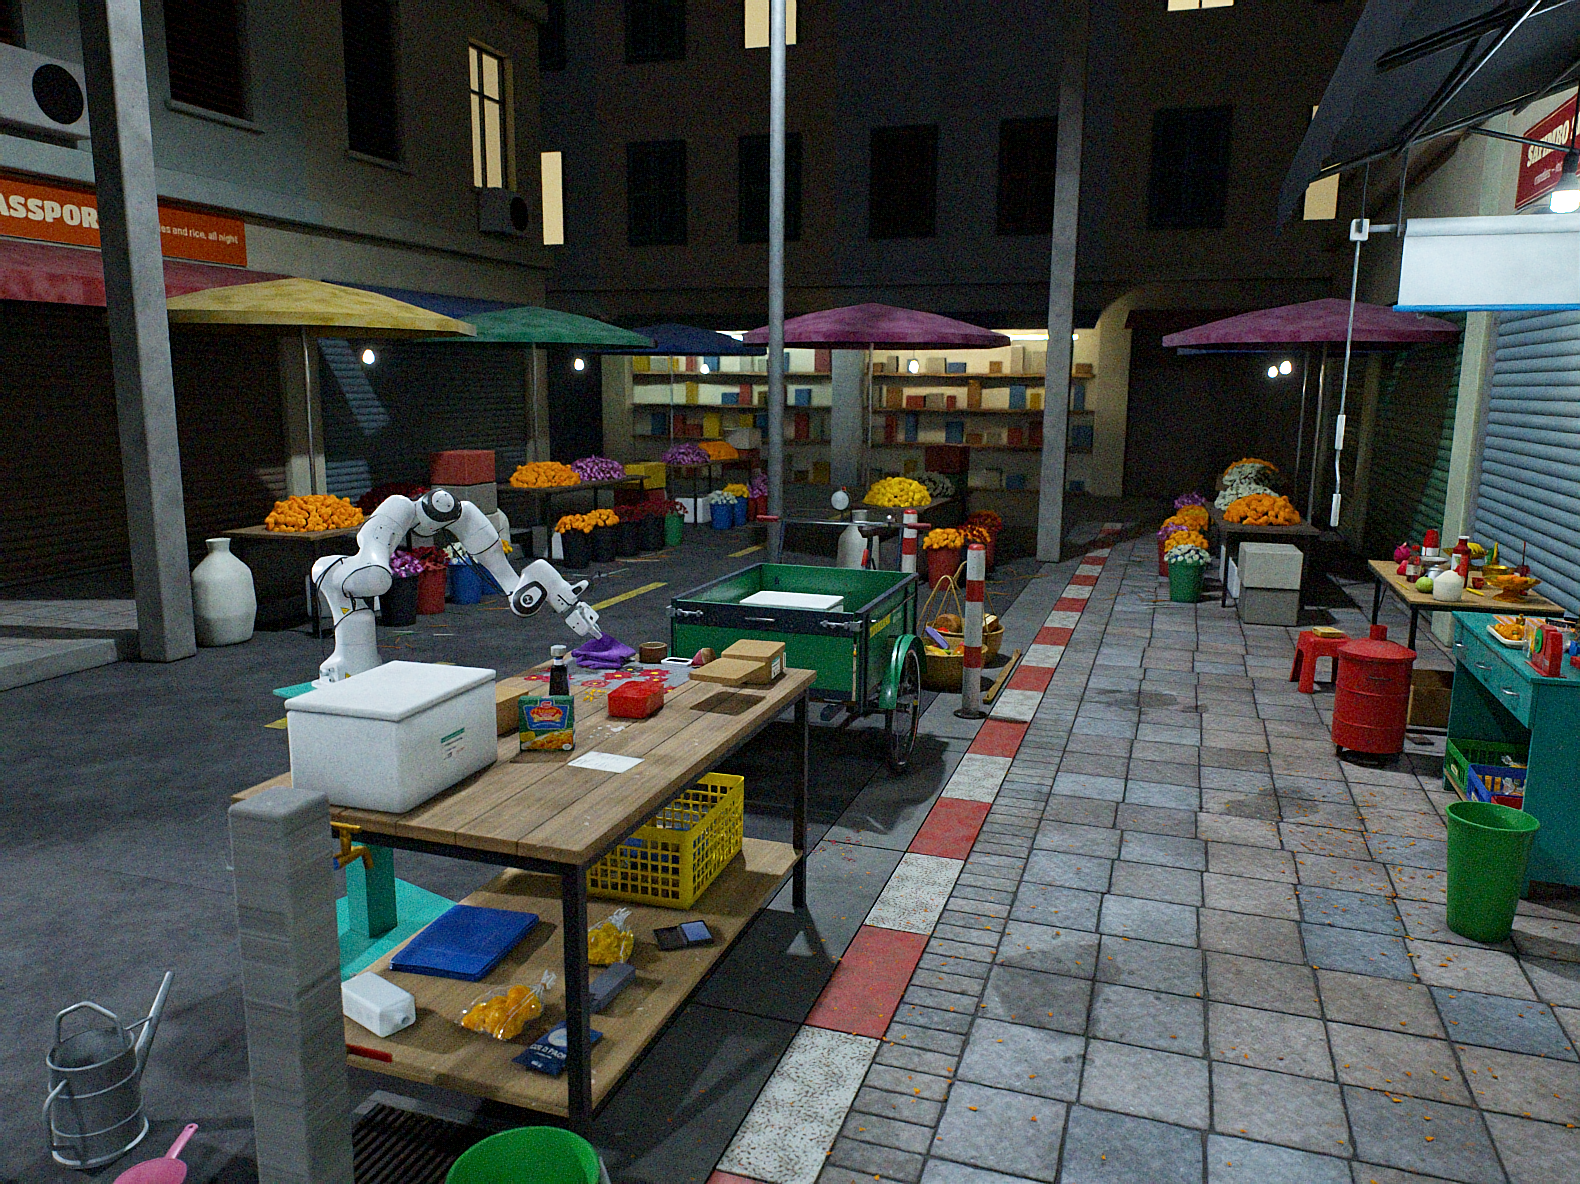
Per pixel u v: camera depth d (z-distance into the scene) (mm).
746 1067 2820
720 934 3082
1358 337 7976
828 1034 2966
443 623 7921
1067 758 5196
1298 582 8029
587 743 2838
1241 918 3645
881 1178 2437
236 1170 2436
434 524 3449
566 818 2350
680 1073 2793
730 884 3390
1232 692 6349
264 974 1975
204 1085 2727
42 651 6416
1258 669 6878
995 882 3892
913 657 5035
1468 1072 2836
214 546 7132
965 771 4995
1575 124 3617
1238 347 10269
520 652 7100
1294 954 3419
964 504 11066
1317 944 3482
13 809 4447
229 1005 3075
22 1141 2521
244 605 7212
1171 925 3593
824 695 4541
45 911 3604
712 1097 2700
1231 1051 2916
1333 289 14963
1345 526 12882
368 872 3396
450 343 11737
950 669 6252
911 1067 2832
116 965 3278
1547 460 5974
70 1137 2427
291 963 1954
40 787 4688
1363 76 2357
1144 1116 2654
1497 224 4410
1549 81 3892
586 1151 2165
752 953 3384
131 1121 2496
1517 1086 2780
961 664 6255
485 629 7745
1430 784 4902
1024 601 8949
